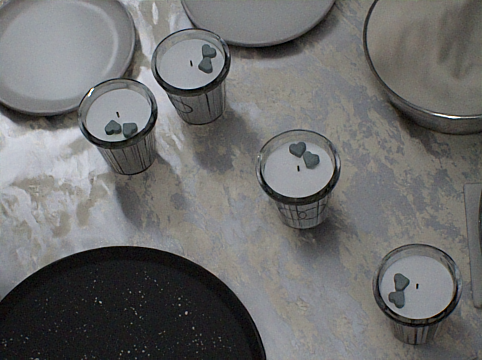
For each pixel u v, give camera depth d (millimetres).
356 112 1478
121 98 1428
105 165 1486
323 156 1360
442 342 1328
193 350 1359
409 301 1266
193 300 1387
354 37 1530
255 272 1396
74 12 1592
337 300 1367
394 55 1430
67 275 1421
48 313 1401
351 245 1396
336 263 1388
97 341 1378
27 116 1534
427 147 1444
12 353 1383
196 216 1438
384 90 1467
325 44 1530
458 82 1411
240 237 1419
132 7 1594
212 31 1544
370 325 1348
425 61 1428
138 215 1448
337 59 1517
